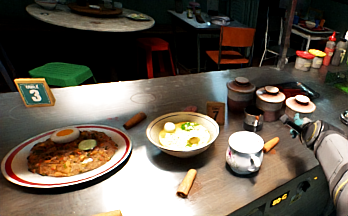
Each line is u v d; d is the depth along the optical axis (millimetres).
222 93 988
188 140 624
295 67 1435
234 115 868
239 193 583
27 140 559
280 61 1337
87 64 2839
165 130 629
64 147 535
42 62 2650
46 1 1899
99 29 1770
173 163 619
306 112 811
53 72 1705
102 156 552
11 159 511
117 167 572
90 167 529
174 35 2831
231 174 629
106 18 1993
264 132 817
